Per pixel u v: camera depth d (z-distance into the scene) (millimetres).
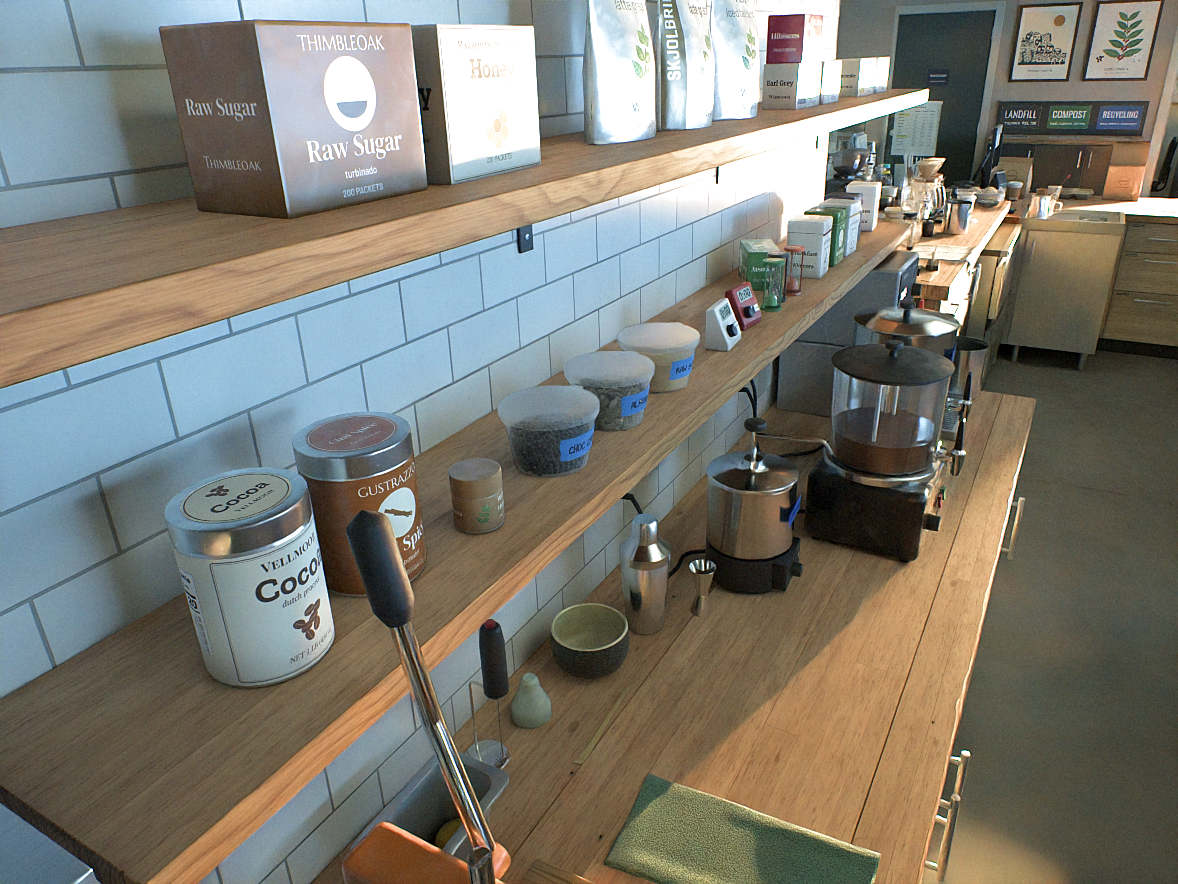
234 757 583
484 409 1133
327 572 751
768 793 1099
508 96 768
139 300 425
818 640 1381
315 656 666
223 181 601
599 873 998
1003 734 2394
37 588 655
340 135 606
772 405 2306
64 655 684
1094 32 7557
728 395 1232
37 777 571
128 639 707
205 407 756
